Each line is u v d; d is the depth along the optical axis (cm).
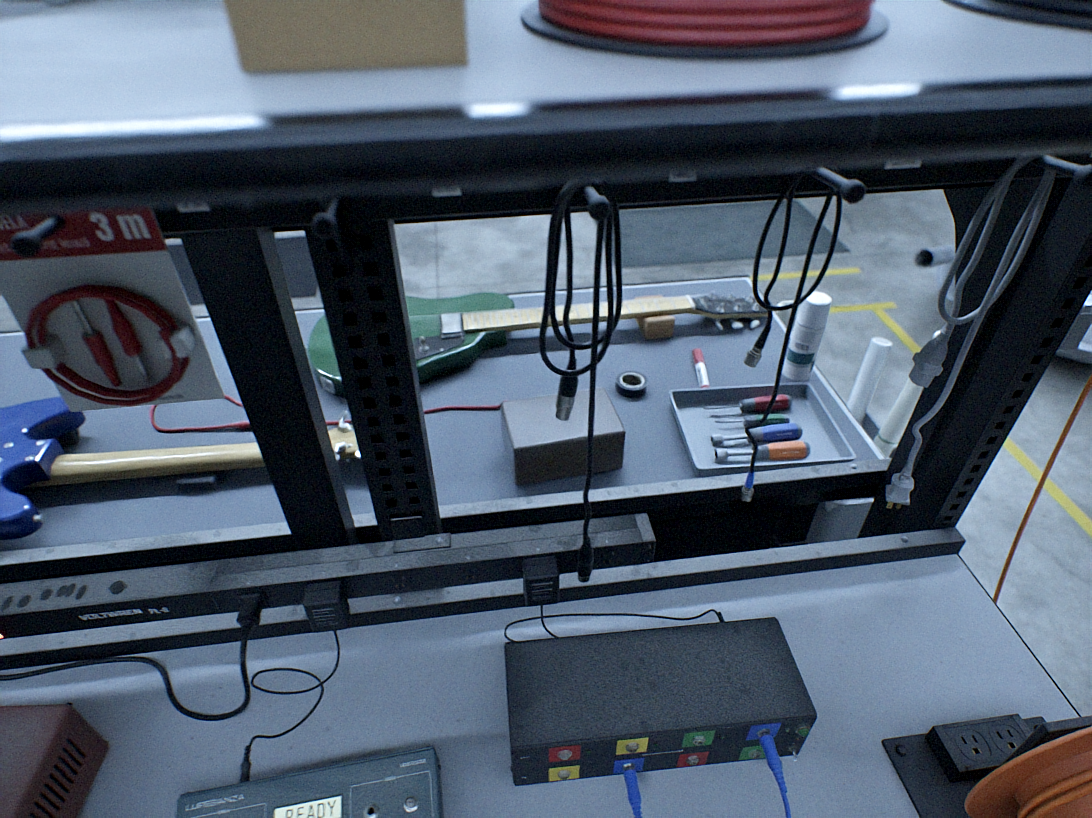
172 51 33.2
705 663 74.7
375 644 87.8
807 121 26.5
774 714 70.3
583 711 70.7
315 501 87.5
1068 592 184.2
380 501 79.2
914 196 390.4
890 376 259.2
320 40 29.2
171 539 97.4
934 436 95.8
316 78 29.1
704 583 94.0
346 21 28.9
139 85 28.5
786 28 31.1
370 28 29.1
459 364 132.1
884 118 26.8
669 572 92.3
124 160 24.0
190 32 36.6
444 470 111.9
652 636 77.3
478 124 25.1
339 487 90.3
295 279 320.3
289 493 86.0
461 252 341.1
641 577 91.7
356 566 80.6
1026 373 82.8
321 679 84.2
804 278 63.4
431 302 144.7
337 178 25.4
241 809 65.5
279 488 85.2
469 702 81.8
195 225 54.8
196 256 64.9
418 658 86.2
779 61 30.7
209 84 28.5
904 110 26.8
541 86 27.9
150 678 84.5
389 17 28.9
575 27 33.7
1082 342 238.9
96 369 58.8
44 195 24.4
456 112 25.5
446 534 83.8
